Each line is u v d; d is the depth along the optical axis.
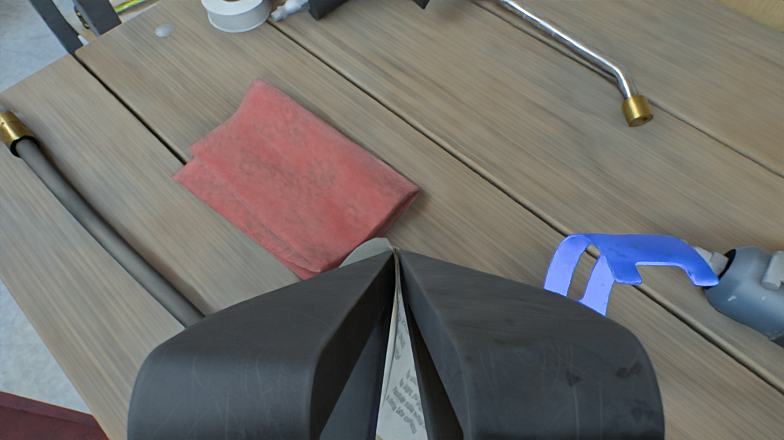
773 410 0.266
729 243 0.314
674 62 0.390
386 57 0.404
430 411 0.088
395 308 0.129
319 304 0.073
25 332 1.244
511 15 0.423
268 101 0.355
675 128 0.359
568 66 0.392
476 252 0.317
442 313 0.066
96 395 0.281
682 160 0.345
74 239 0.331
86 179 0.355
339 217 0.324
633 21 0.414
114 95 0.413
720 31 0.405
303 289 0.083
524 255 0.314
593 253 0.315
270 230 0.319
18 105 0.392
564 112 0.370
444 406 0.089
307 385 0.051
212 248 0.324
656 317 0.292
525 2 0.430
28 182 0.355
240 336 0.059
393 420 0.163
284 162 0.347
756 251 0.267
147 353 0.292
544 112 0.370
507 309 0.065
